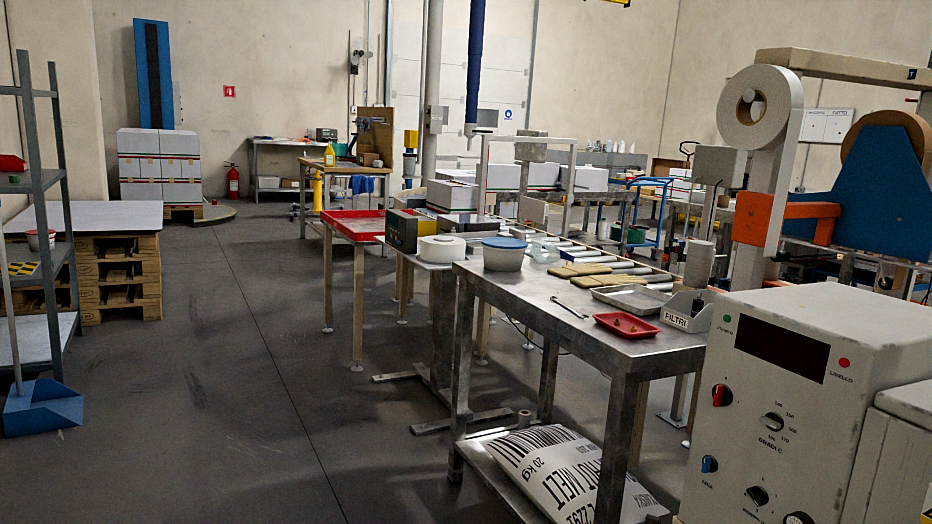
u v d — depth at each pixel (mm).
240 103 8686
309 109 9140
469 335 2080
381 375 3039
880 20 8635
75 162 4353
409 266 4194
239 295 4290
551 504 1725
